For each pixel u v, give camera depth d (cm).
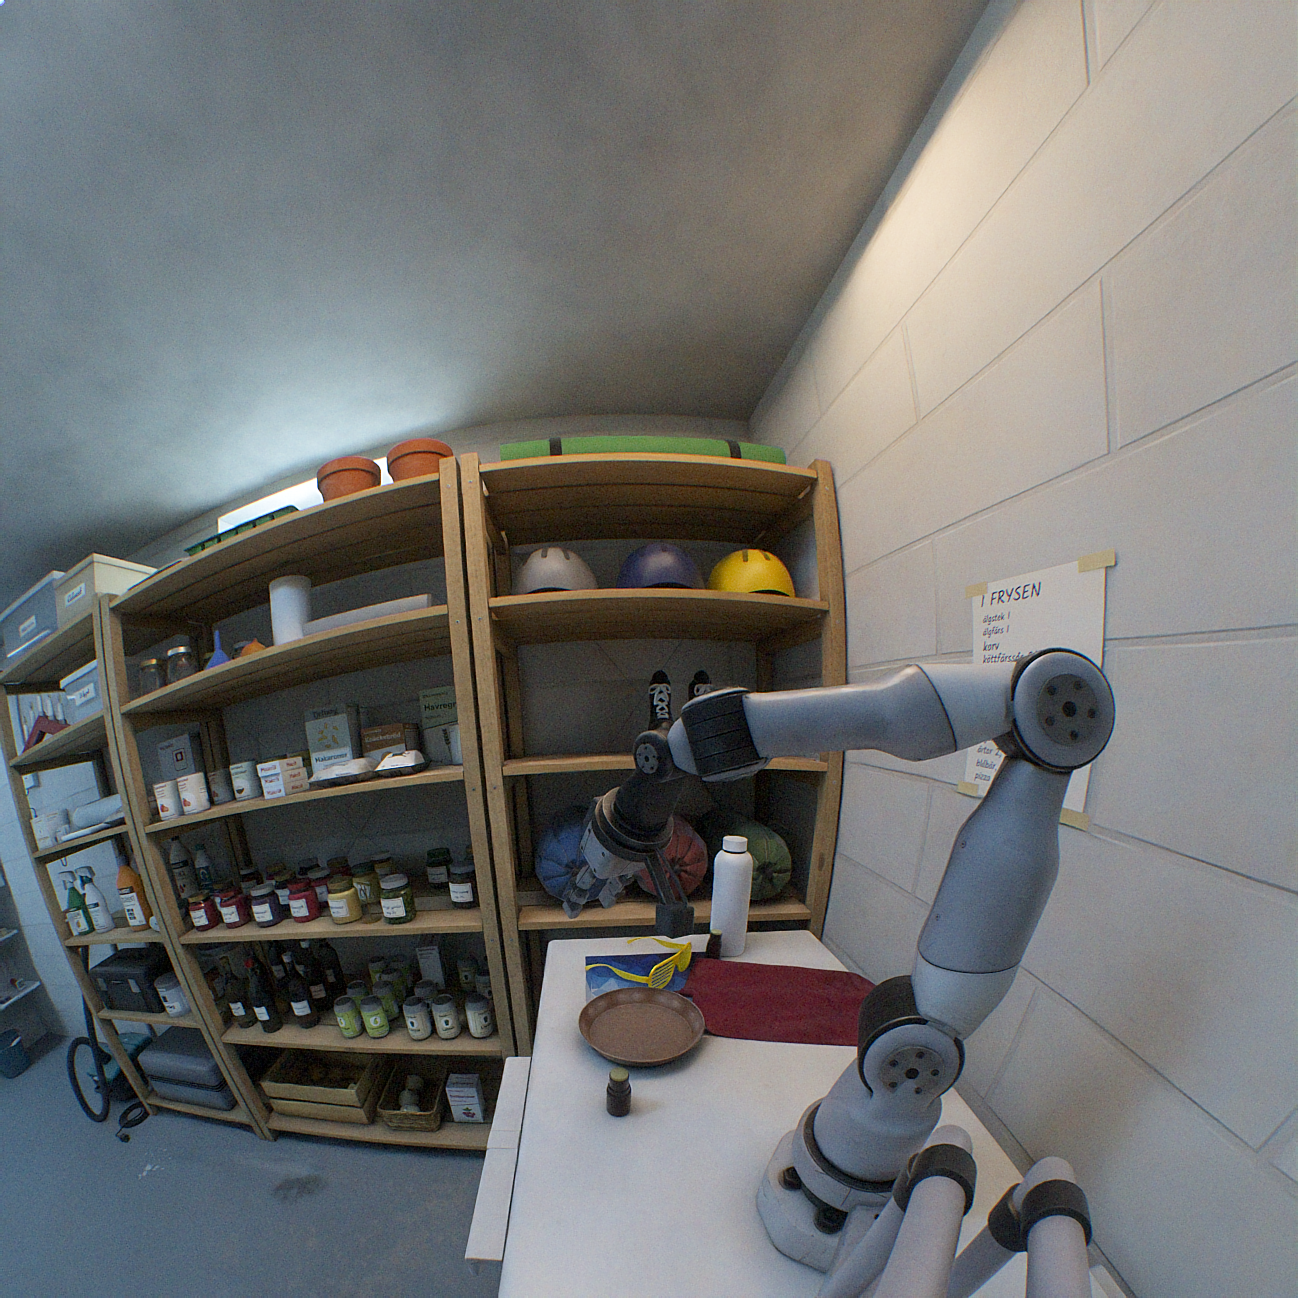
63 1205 100.1
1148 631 17.2
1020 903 17.4
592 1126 49.1
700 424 80.8
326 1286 96.5
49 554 71.2
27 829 97.9
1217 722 13.6
